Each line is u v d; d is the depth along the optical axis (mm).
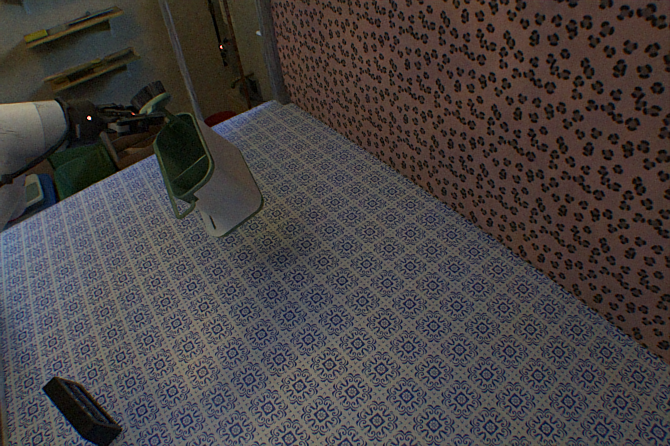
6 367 804
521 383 702
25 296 952
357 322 838
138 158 2154
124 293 940
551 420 645
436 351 772
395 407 700
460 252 945
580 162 665
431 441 649
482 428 653
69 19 1970
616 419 628
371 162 1220
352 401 717
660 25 461
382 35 933
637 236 630
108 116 589
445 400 699
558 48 596
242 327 851
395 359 770
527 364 728
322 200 1118
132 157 2128
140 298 926
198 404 731
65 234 1114
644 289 661
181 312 890
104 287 958
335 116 1315
